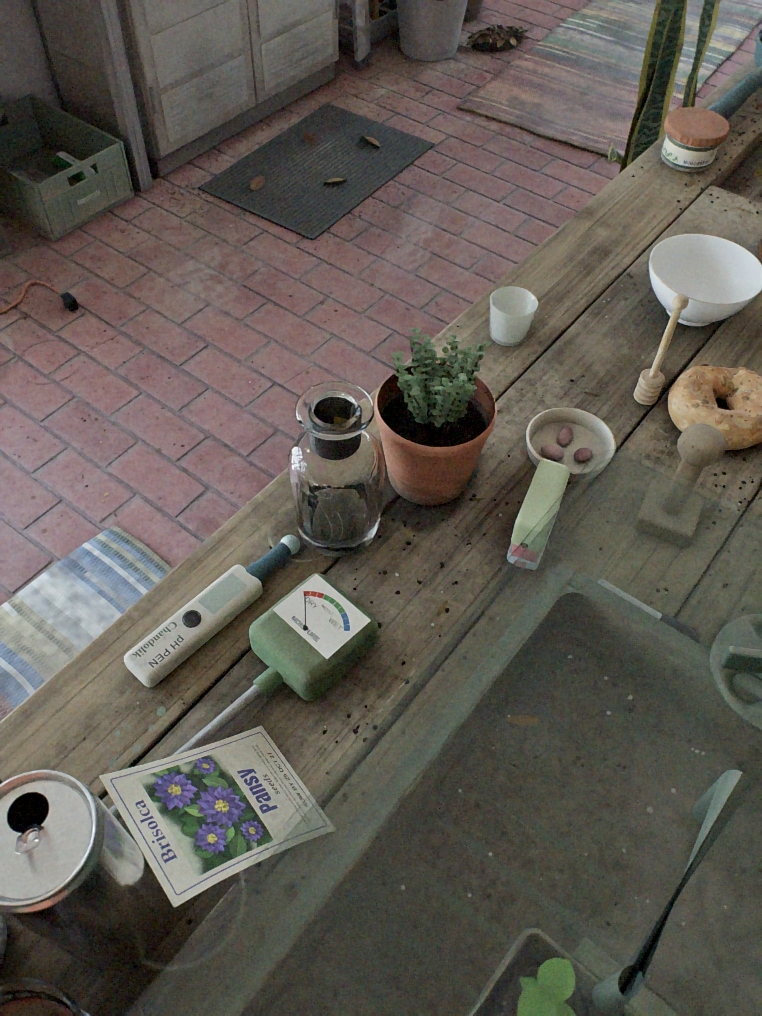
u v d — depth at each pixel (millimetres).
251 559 636
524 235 2385
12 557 1689
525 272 855
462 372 595
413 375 657
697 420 701
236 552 640
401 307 2183
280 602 576
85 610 1611
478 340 791
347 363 2050
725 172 994
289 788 522
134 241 2330
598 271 858
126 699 566
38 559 1687
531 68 2973
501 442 713
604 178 2572
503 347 786
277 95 2735
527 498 615
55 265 2260
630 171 973
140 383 1995
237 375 2019
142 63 2254
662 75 1601
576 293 836
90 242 2323
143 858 436
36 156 2556
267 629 561
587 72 2971
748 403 711
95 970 468
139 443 1883
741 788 304
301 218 2402
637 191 948
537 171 2589
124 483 1813
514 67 2975
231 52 2467
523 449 709
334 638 558
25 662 1542
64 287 2205
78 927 383
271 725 557
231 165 2572
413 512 666
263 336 2107
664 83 1615
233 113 2597
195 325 2125
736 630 381
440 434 634
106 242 2325
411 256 2315
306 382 2008
